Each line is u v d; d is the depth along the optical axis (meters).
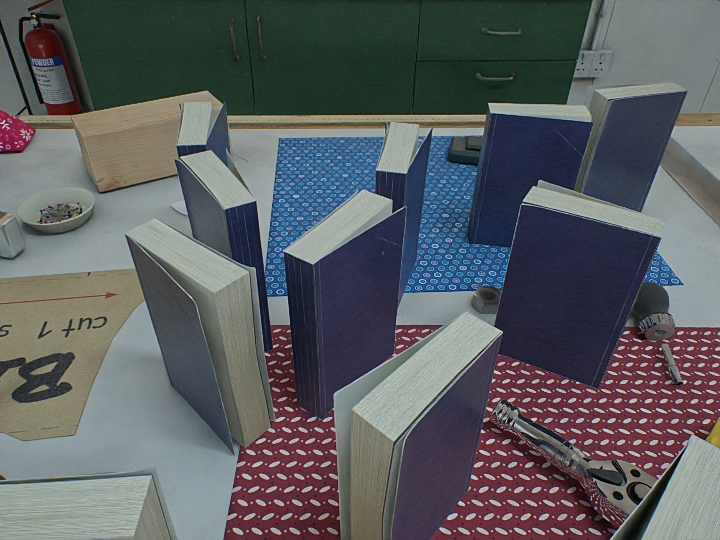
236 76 2.080
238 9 1.942
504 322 0.568
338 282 0.452
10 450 0.497
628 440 0.513
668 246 0.752
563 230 0.485
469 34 2.025
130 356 0.585
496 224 0.724
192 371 0.476
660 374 0.575
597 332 0.524
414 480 0.349
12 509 0.268
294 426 0.519
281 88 2.114
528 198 0.493
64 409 0.531
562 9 1.988
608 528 0.449
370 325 0.525
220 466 0.487
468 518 0.453
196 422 0.522
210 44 2.008
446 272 0.700
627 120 0.699
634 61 2.724
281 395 0.546
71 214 0.774
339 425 0.342
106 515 0.266
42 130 0.998
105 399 0.541
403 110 2.186
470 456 0.431
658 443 0.511
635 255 0.467
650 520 0.268
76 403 0.536
